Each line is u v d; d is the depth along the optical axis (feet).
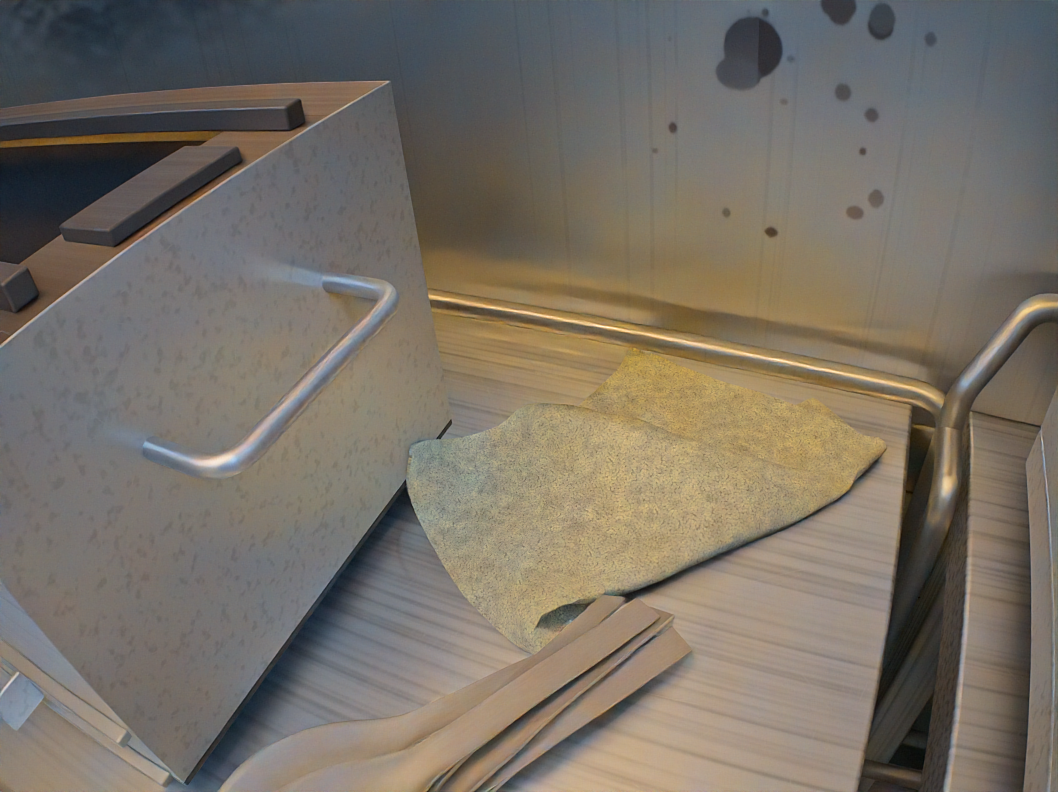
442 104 1.410
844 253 1.260
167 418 0.763
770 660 1.000
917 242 1.184
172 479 0.785
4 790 0.898
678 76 1.190
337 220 0.957
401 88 1.422
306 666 1.062
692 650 1.029
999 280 1.150
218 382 0.824
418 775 0.799
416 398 1.243
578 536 1.161
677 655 0.973
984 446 1.256
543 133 1.365
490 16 1.253
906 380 1.281
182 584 0.825
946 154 1.069
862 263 1.255
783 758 0.887
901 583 1.233
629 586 1.076
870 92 1.066
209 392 0.814
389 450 1.199
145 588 0.771
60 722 0.992
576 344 1.597
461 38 1.303
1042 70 0.912
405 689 1.024
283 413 0.756
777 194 1.248
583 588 1.058
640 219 1.397
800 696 0.951
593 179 1.384
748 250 1.341
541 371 1.538
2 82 1.904
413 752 0.815
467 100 1.383
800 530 1.168
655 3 1.124
